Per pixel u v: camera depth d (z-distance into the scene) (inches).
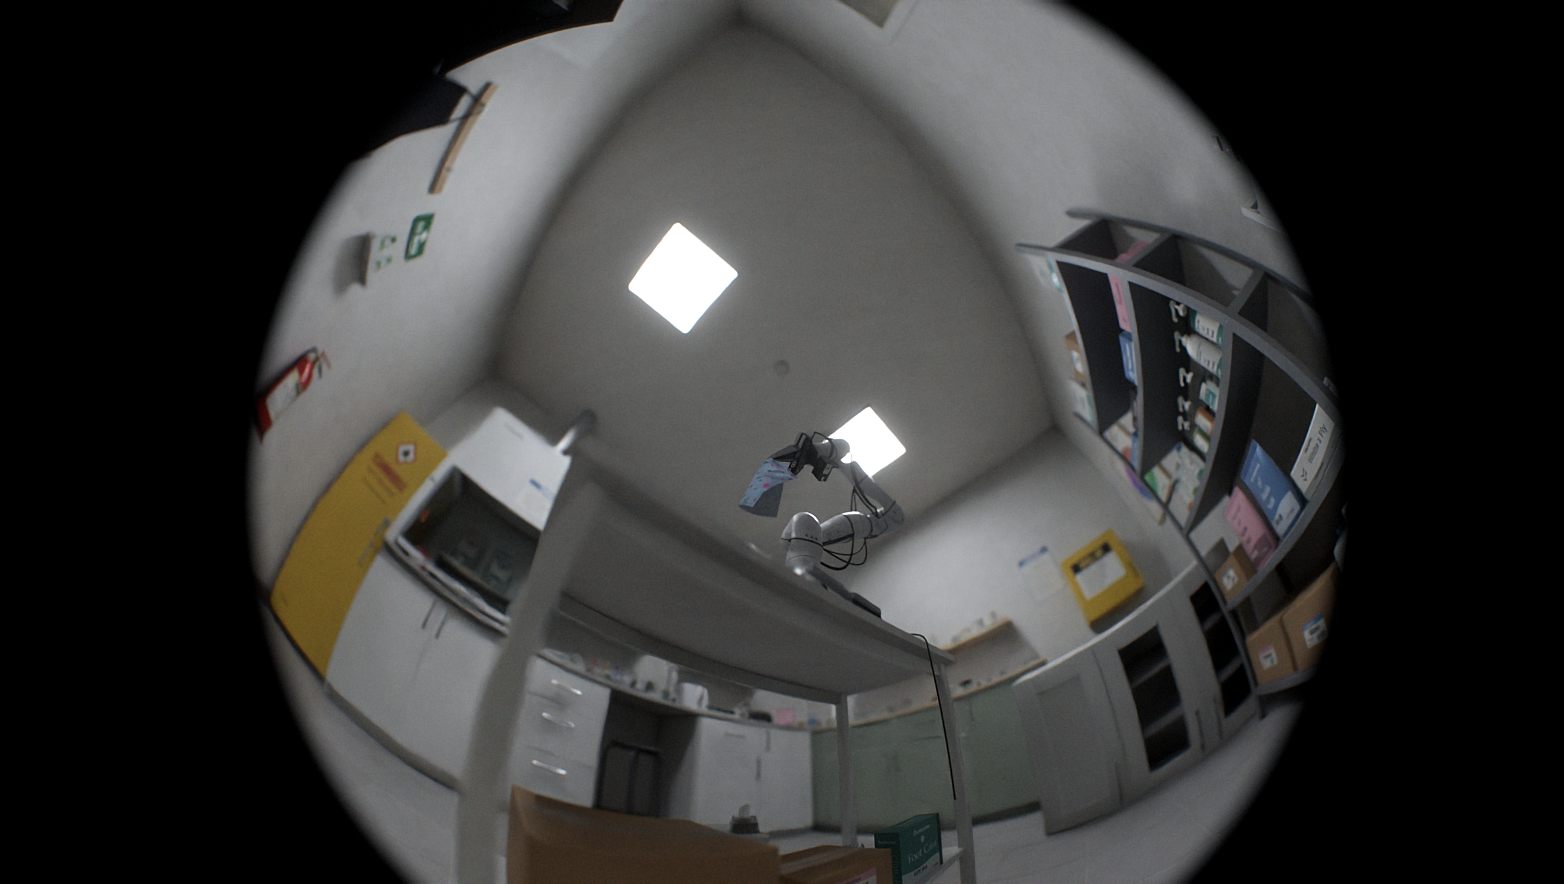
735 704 94.22
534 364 81.94
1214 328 8.01
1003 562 92.87
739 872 7.08
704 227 62.57
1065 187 21.57
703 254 66.74
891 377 92.45
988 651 80.05
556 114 19.19
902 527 136.17
